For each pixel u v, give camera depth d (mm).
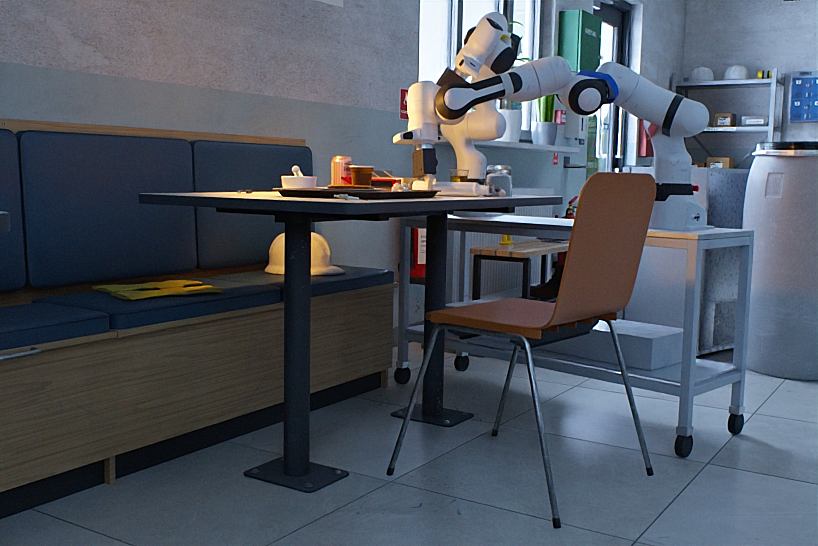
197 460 2468
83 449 2161
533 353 2949
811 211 3491
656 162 2726
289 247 2267
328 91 3583
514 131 4725
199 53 2973
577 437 2757
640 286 4187
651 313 4149
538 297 4814
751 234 2744
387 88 3942
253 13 3179
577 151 5408
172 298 2421
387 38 3912
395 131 4023
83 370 2143
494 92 2516
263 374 2707
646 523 2081
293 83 3395
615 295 2292
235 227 3083
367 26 3777
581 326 2376
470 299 4535
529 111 5456
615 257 2220
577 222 2021
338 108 3648
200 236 2949
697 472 2451
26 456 2027
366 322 3161
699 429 2873
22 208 2404
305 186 2445
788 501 2243
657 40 7203
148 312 2281
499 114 3227
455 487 2295
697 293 2521
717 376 2719
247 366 2642
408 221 3307
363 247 3878
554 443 2691
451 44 4560
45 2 2469
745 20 7582
